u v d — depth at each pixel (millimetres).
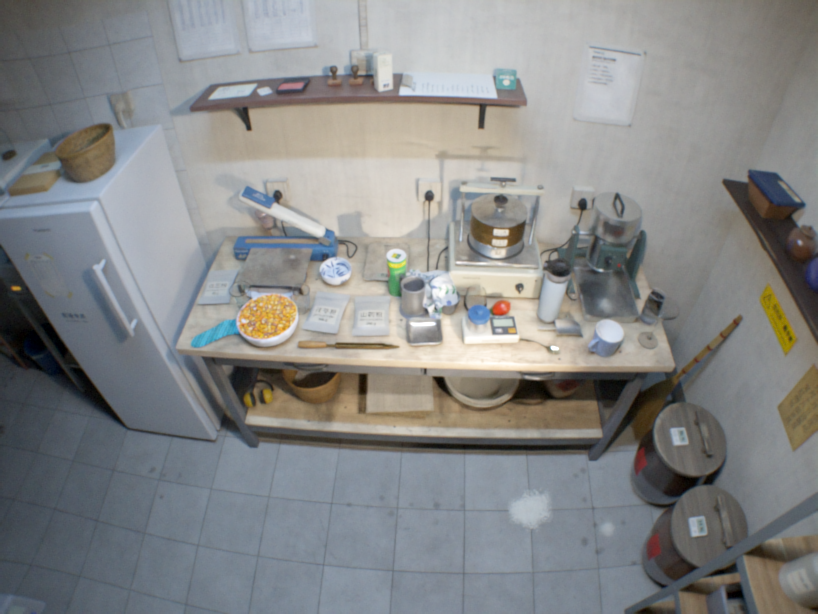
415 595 1891
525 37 1471
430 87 1491
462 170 1872
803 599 945
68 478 2168
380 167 1880
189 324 1791
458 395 2145
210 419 2315
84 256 1465
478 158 1829
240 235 2152
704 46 1393
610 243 1744
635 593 1831
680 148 1707
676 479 1847
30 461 2211
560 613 1805
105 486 2162
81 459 2254
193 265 2091
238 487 2221
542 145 1768
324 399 2238
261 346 1721
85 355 1898
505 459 2334
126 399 2136
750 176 1488
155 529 2035
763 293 1692
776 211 1434
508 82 1485
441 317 1810
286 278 1850
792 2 1243
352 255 2034
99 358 1903
